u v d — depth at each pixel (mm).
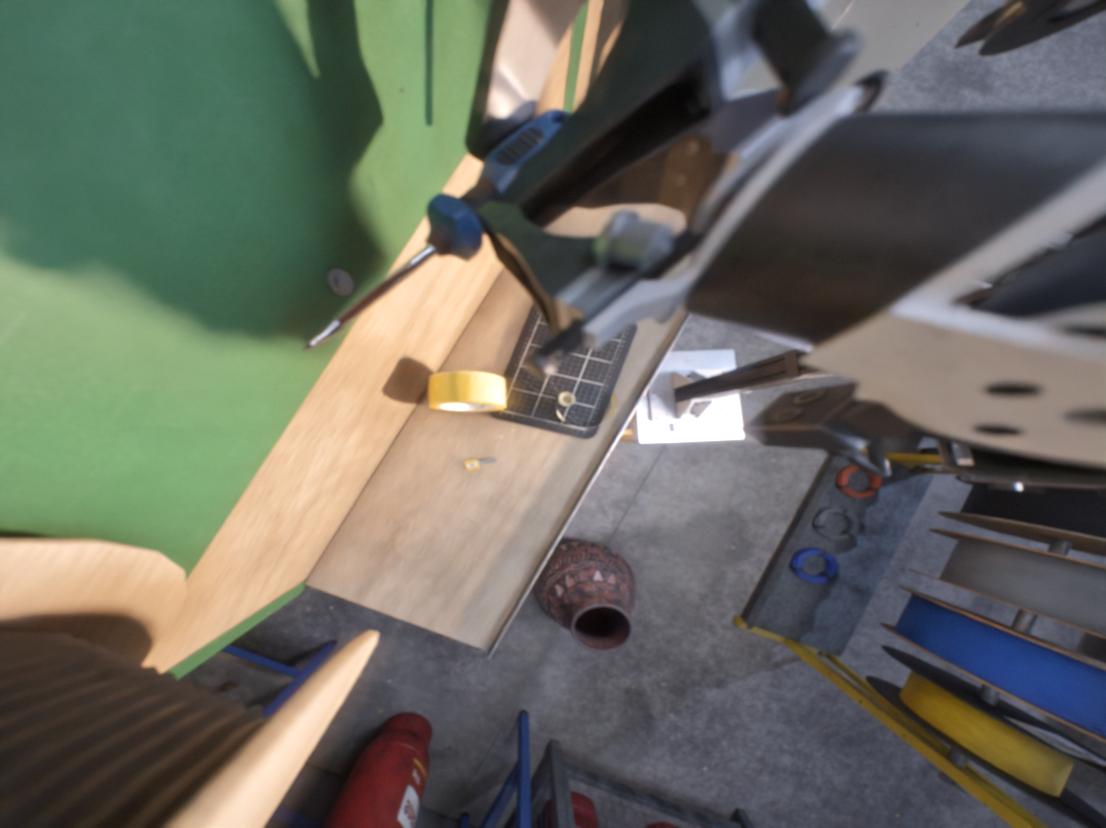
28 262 77
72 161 75
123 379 106
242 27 87
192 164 93
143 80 77
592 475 366
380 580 360
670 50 65
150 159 85
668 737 1099
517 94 107
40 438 96
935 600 758
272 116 103
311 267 146
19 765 58
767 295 67
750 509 1150
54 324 86
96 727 68
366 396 261
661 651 1118
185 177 93
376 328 223
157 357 111
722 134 80
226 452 160
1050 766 573
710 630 1123
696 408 680
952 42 1271
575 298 77
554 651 1119
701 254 69
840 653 1073
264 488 208
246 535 218
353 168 138
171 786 63
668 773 1091
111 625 123
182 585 145
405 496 366
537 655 1118
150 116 81
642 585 1133
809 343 73
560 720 1104
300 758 112
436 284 264
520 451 369
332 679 73
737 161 78
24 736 62
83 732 67
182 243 101
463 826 1042
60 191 75
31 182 71
